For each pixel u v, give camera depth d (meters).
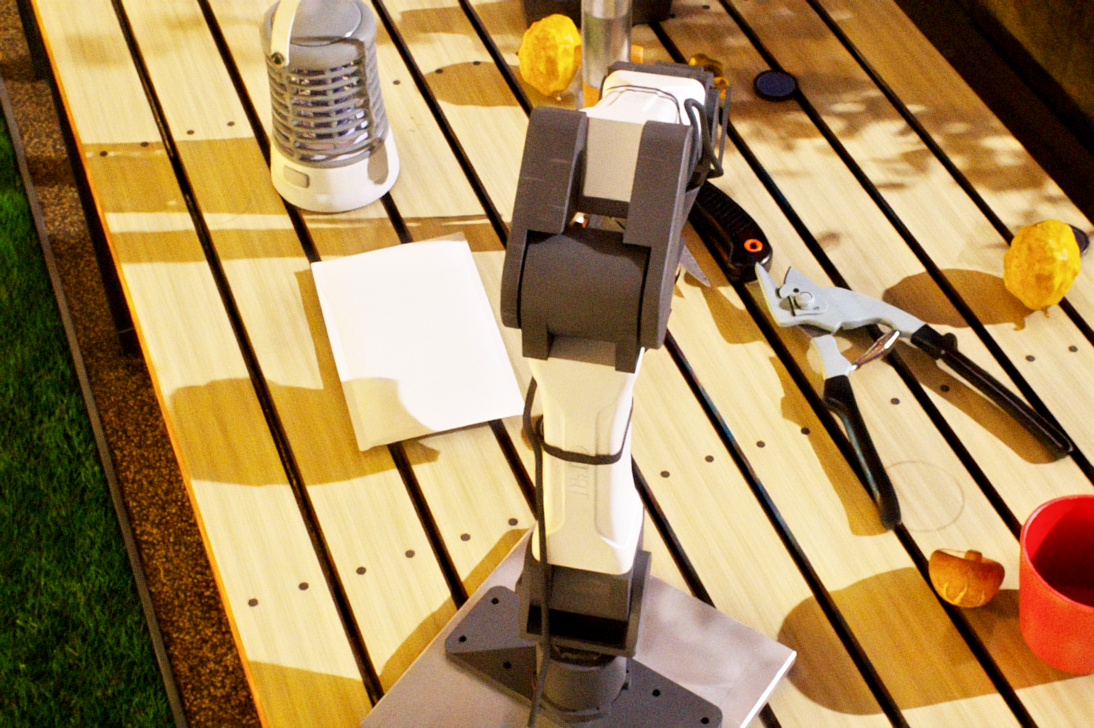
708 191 1.620
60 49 1.813
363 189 1.629
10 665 2.200
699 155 1.204
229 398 1.482
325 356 1.514
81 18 1.849
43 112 2.935
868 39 1.815
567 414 1.049
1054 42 2.239
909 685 1.285
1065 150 2.155
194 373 1.502
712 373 1.497
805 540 1.376
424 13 1.850
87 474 2.417
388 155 1.640
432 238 1.597
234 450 1.443
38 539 2.341
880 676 1.290
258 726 2.132
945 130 1.715
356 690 1.286
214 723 2.135
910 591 1.342
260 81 1.774
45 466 2.427
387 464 1.432
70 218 2.756
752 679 1.272
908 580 1.349
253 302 1.560
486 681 1.270
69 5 1.865
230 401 1.480
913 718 1.266
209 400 1.481
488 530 1.385
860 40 1.814
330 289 1.556
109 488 2.400
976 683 1.286
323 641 1.315
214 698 2.159
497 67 1.787
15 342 2.589
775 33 1.822
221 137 1.715
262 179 1.672
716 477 1.420
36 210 2.766
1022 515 1.391
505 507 1.400
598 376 1.020
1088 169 2.131
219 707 2.151
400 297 1.543
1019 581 1.282
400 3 1.862
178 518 2.350
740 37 1.818
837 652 1.305
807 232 1.619
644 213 0.978
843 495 1.406
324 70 1.533
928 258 1.594
